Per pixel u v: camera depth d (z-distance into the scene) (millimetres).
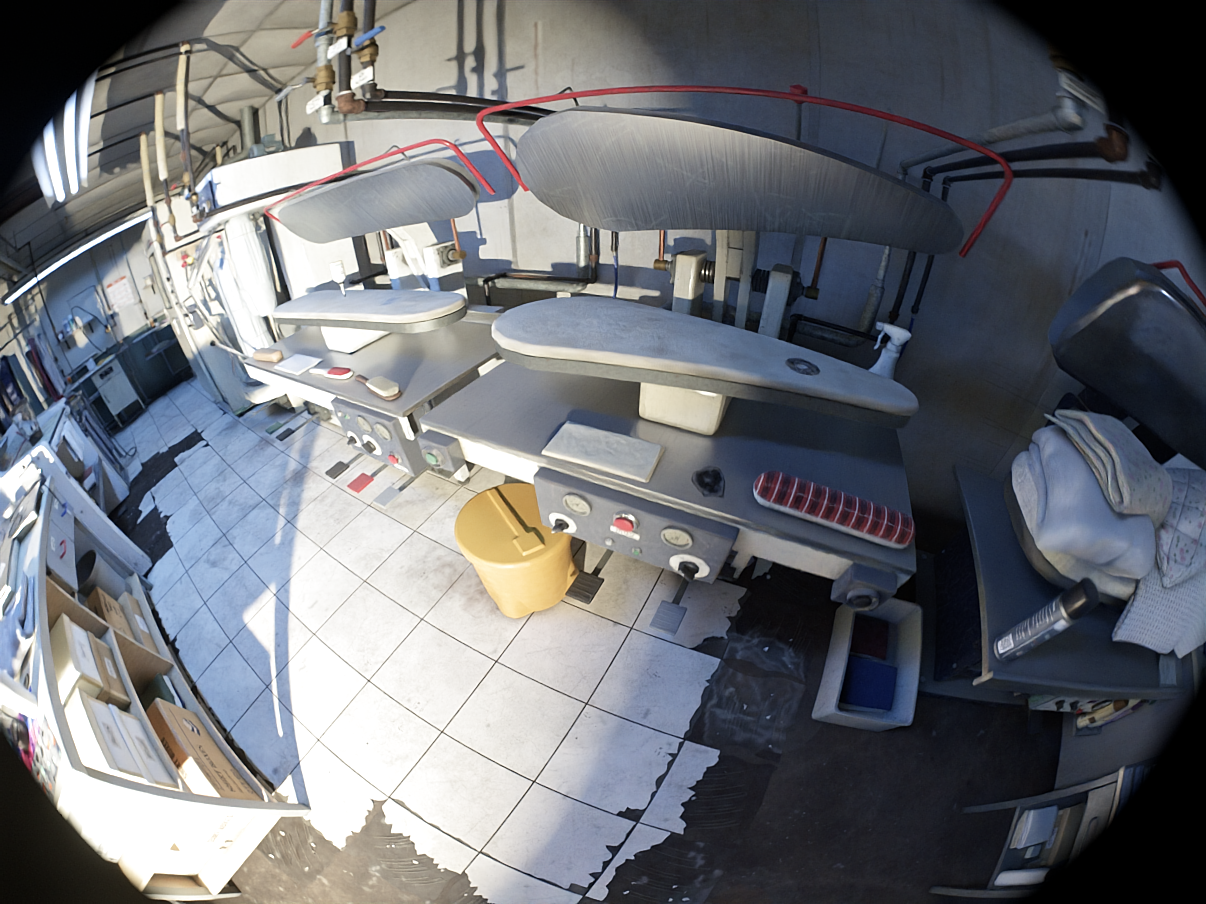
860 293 1136
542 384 1013
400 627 1243
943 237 467
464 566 1468
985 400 1084
